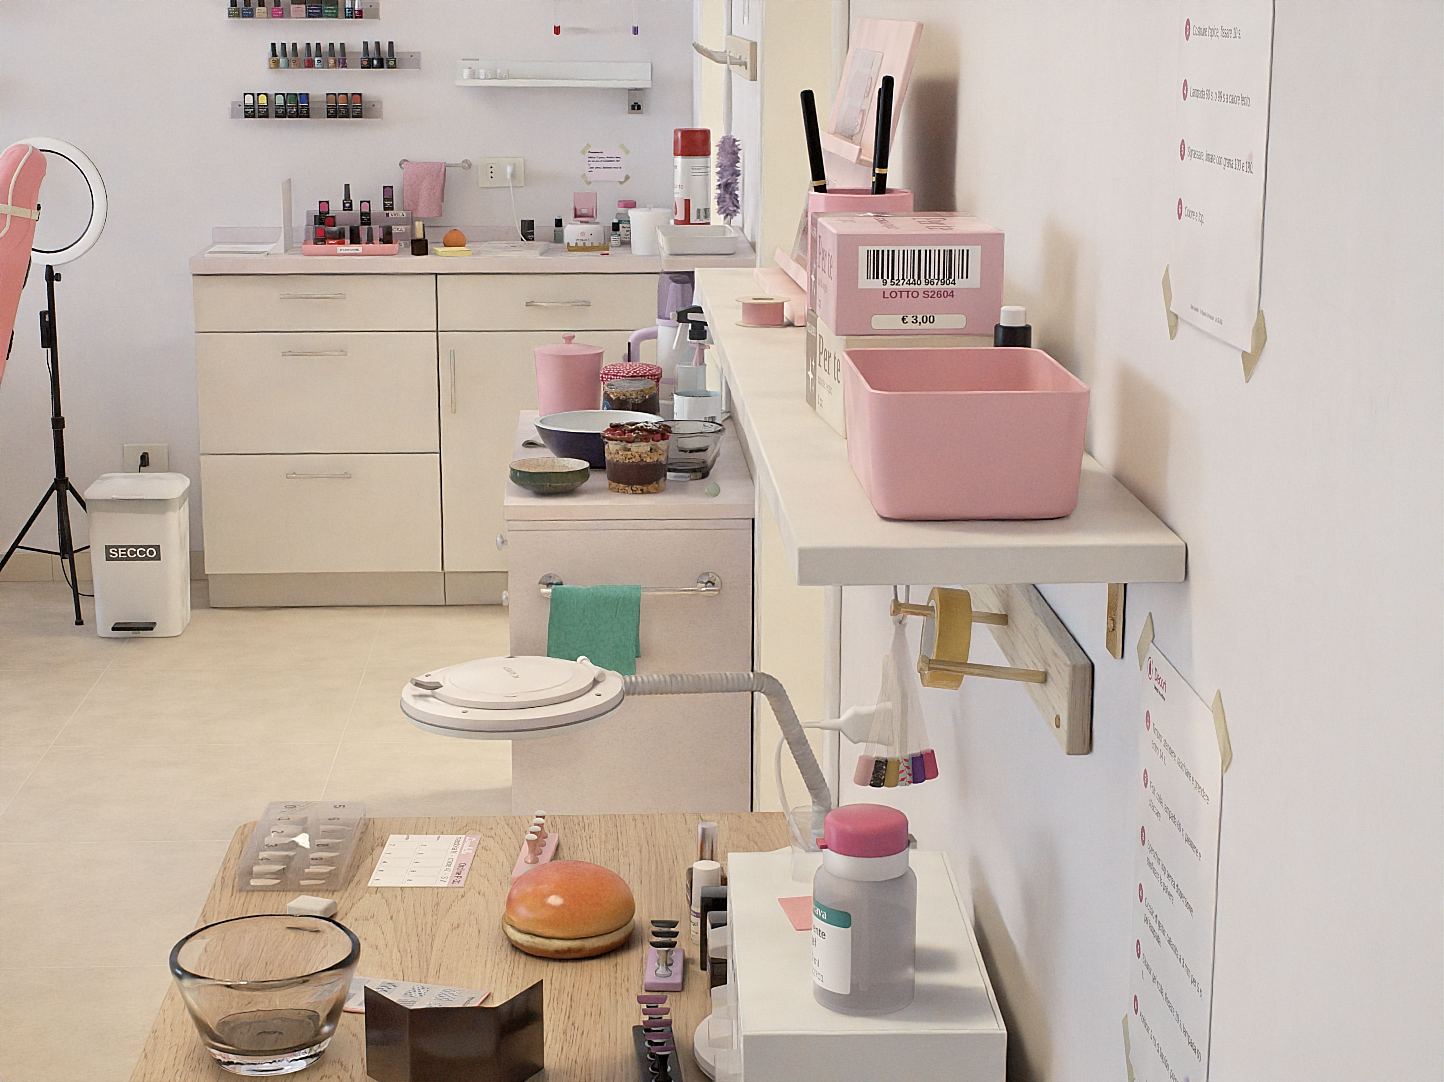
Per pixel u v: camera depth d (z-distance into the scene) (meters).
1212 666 1.021
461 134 6.351
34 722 5.273
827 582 1.055
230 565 6.175
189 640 5.945
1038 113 1.411
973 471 1.092
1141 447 1.151
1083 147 1.282
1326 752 0.862
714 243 3.860
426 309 6.060
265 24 6.266
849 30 2.453
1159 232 1.111
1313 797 0.878
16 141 6.298
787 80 3.602
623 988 1.948
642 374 4.441
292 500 6.147
